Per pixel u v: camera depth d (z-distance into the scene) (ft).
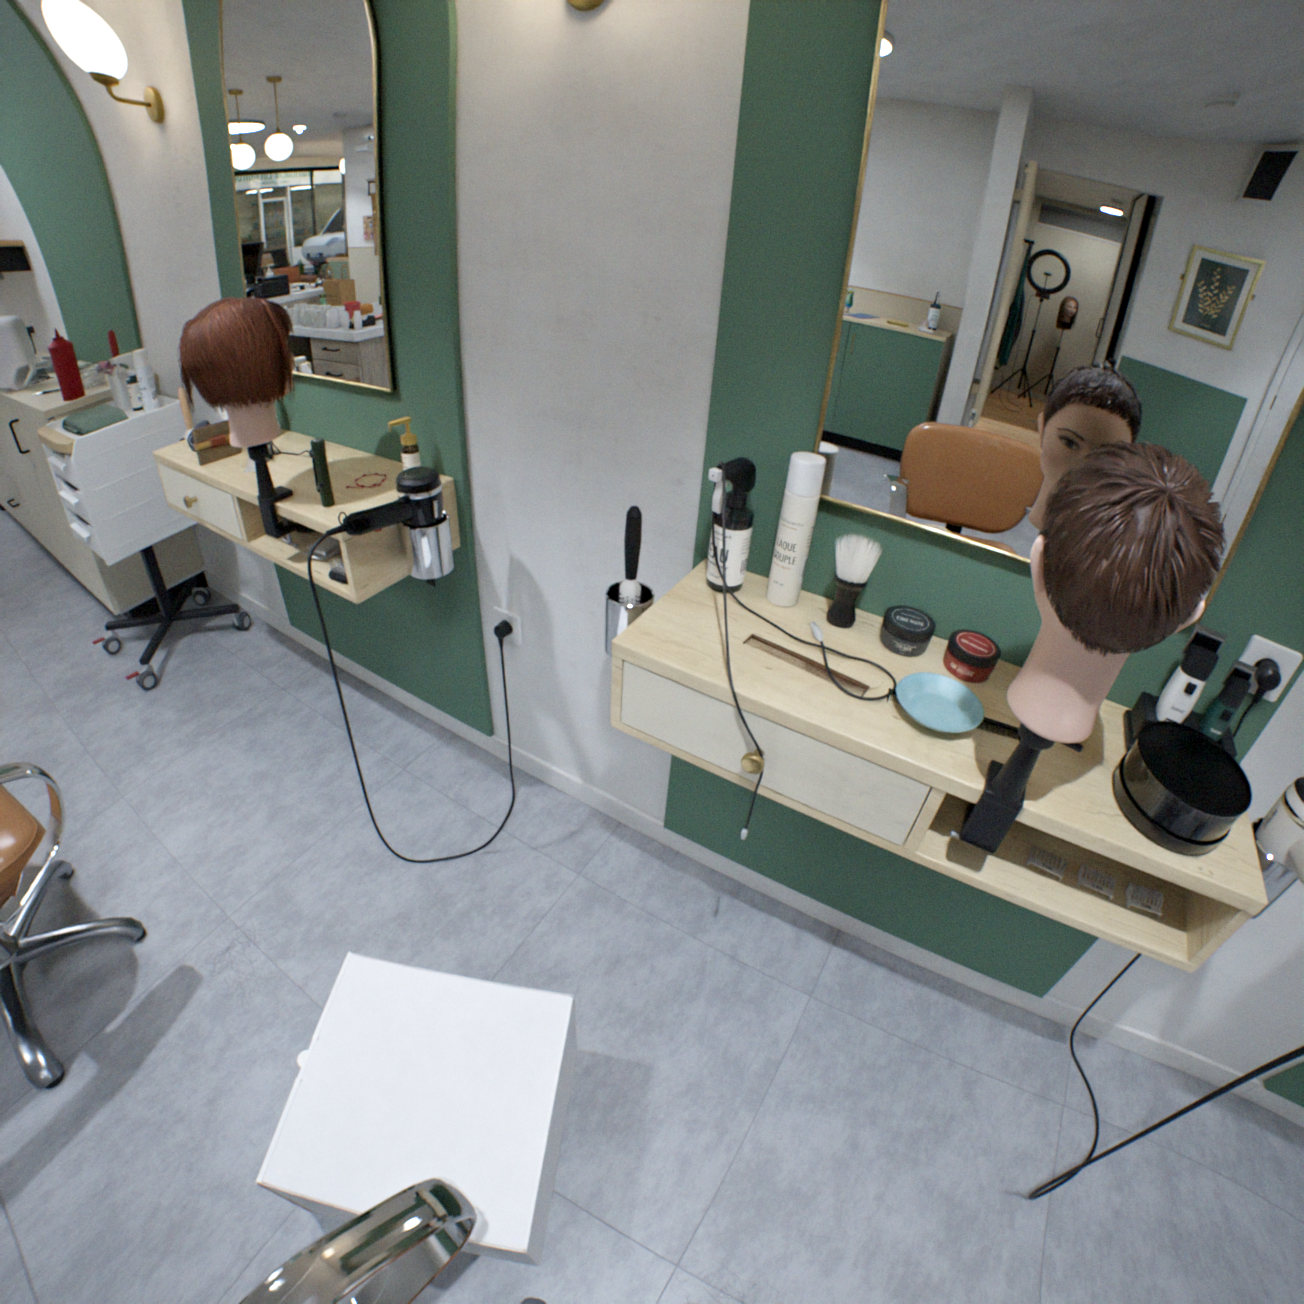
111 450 5.068
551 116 2.878
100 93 4.523
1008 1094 3.659
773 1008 4.206
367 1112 2.753
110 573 6.592
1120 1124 3.410
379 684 6.510
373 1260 1.392
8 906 2.746
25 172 5.812
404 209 3.524
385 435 4.594
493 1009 3.304
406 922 4.520
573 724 5.191
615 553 4.116
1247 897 1.935
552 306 3.466
